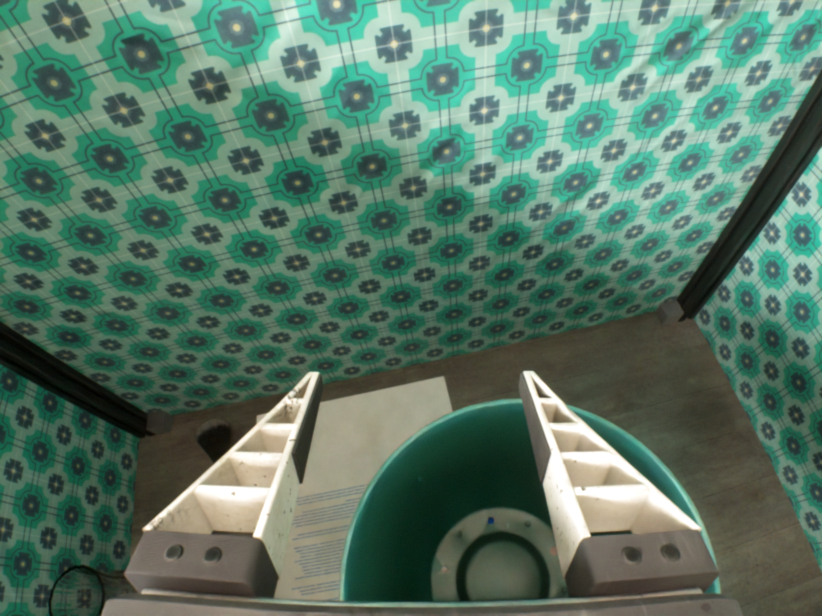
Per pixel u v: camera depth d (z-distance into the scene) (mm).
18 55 232
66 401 532
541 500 544
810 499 491
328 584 542
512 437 463
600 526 127
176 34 249
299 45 272
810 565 485
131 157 311
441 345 655
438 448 439
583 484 137
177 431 671
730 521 528
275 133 322
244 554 102
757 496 538
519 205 438
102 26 234
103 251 380
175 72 268
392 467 390
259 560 104
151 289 436
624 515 124
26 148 283
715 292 618
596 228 490
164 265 412
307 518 587
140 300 446
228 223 386
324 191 378
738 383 604
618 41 305
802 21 304
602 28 295
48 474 474
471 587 512
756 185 464
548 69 318
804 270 452
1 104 253
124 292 431
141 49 251
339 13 260
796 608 463
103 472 570
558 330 687
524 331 668
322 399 676
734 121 387
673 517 111
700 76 340
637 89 344
